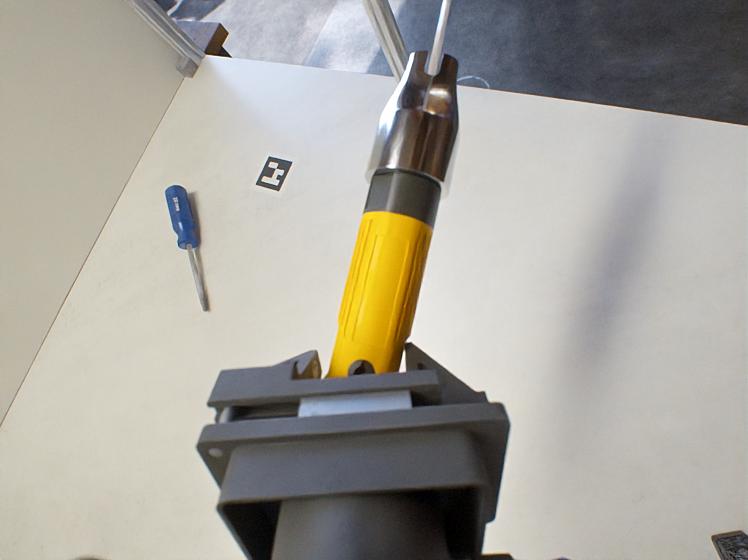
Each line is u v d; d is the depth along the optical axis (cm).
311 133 62.4
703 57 128.9
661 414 36.3
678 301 38.2
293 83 67.1
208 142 71.4
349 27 195.8
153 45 72.9
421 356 18.7
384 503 11.2
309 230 57.4
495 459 13.5
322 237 56.2
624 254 41.1
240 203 64.2
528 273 44.3
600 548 35.3
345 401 13.8
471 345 44.5
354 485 11.3
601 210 43.1
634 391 37.6
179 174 72.1
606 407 38.1
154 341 63.2
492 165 49.4
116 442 60.6
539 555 36.9
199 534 51.0
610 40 142.7
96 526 57.7
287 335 54.0
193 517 52.0
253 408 14.8
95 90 67.6
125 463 58.8
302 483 11.5
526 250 45.0
